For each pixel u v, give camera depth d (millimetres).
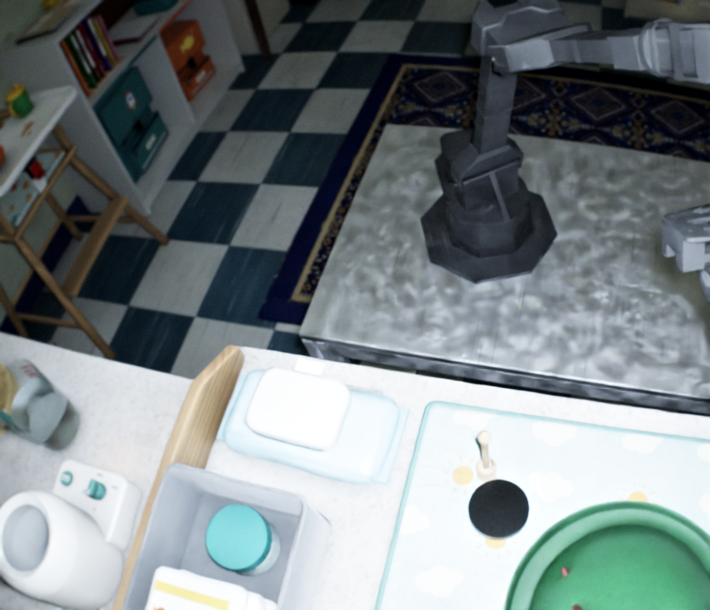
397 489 643
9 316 1776
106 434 703
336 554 609
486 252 917
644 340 840
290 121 2379
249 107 2472
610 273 905
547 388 865
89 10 1556
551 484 597
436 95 2374
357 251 968
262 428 605
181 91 2207
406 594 551
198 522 629
